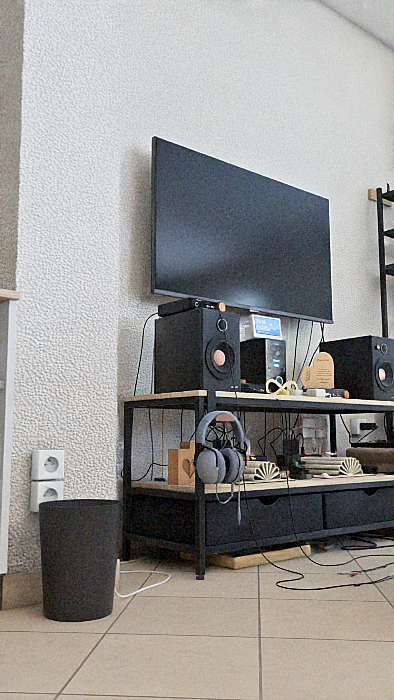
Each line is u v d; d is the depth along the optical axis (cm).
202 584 172.4
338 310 299.1
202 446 177.3
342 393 243.7
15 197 163.6
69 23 177.4
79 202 173.2
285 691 99.8
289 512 203.3
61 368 164.5
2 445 143.0
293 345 276.5
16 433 155.0
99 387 171.0
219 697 97.6
